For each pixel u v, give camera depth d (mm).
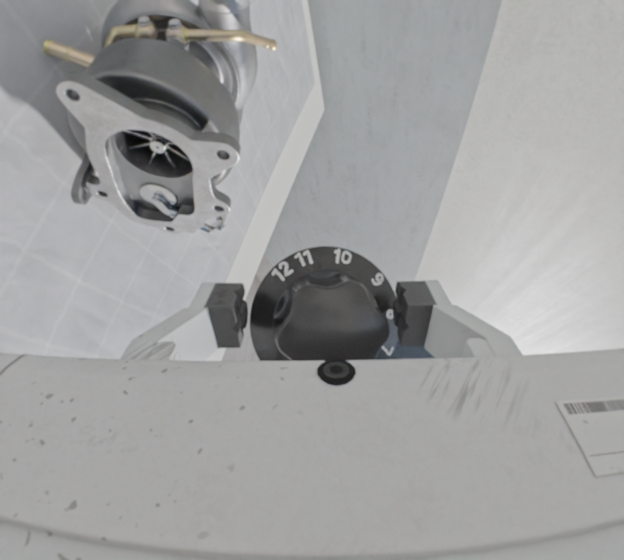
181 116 220
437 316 101
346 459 52
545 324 1838
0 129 219
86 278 341
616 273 1196
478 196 1110
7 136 226
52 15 225
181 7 235
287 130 743
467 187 1090
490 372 67
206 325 104
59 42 240
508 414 58
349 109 959
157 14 230
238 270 689
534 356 71
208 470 50
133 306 422
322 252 126
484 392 62
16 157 238
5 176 234
